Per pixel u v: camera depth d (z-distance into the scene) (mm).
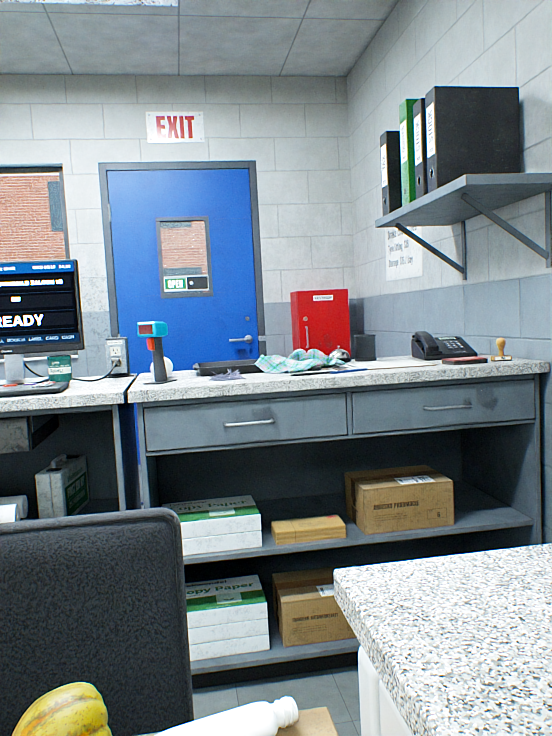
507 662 402
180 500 2296
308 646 1909
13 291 2026
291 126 3772
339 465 2384
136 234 3677
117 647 759
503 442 2133
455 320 2535
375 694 500
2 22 2902
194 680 1879
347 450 2384
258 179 3766
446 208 2072
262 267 3812
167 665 769
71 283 2053
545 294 1905
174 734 529
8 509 1752
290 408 1799
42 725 466
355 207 3801
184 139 3674
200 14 2926
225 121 3707
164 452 1755
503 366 1874
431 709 359
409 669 400
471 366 1868
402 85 2928
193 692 1865
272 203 3791
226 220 3754
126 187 3646
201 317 3776
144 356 3740
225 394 1745
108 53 3294
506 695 369
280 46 3321
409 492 1929
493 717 350
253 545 1864
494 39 2098
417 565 562
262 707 559
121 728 759
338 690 1837
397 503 1925
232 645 1880
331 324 3682
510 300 2107
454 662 406
